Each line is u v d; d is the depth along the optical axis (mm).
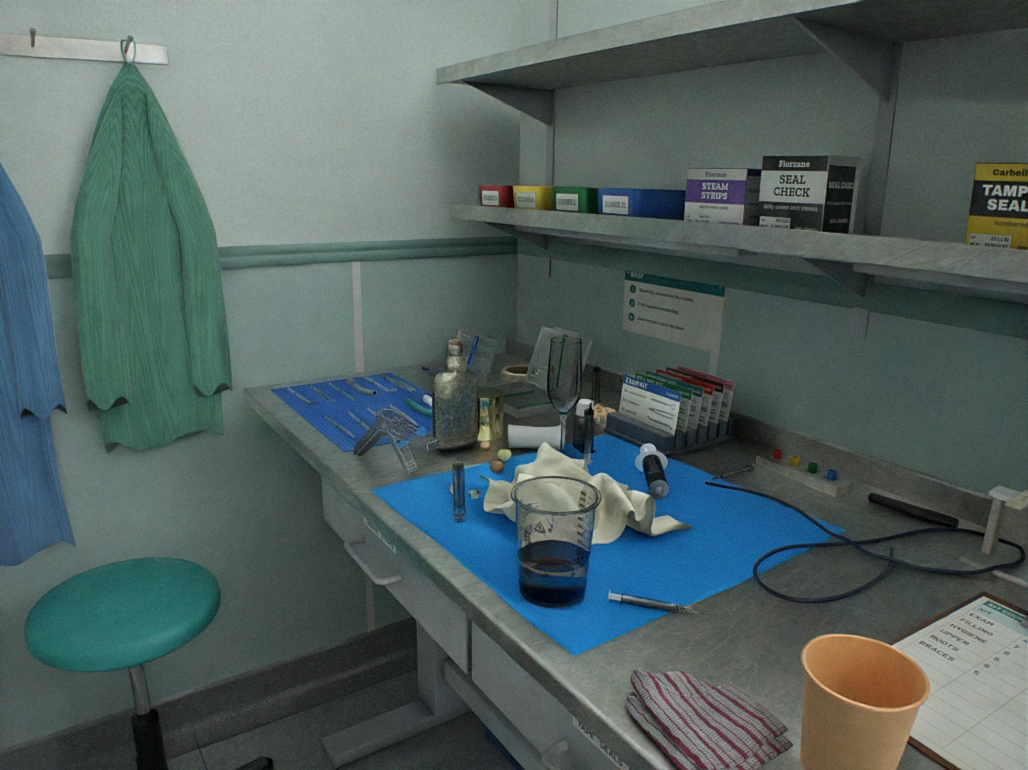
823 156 1066
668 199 1381
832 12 934
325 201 1727
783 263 1350
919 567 908
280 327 1735
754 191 1221
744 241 1100
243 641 1861
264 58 1575
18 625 1545
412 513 1052
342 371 1851
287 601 1908
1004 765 585
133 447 1531
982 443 1092
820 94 1238
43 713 1614
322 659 2006
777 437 1324
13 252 1327
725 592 860
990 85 1012
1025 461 1042
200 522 1729
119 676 1697
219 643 1825
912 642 756
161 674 1755
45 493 1464
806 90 1259
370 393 1606
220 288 1558
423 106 1811
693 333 1555
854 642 610
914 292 1144
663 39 1157
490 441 1352
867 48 1074
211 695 1841
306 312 1763
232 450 1735
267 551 1844
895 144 1142
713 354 1519
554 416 1503
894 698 591
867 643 607
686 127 1498
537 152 1932
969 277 876
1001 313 1038
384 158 1785
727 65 1391
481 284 2026
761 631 783
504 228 1852
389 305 1883
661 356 1650
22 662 1565
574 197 1482
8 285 1331
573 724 733
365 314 1851
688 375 1410
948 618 799
